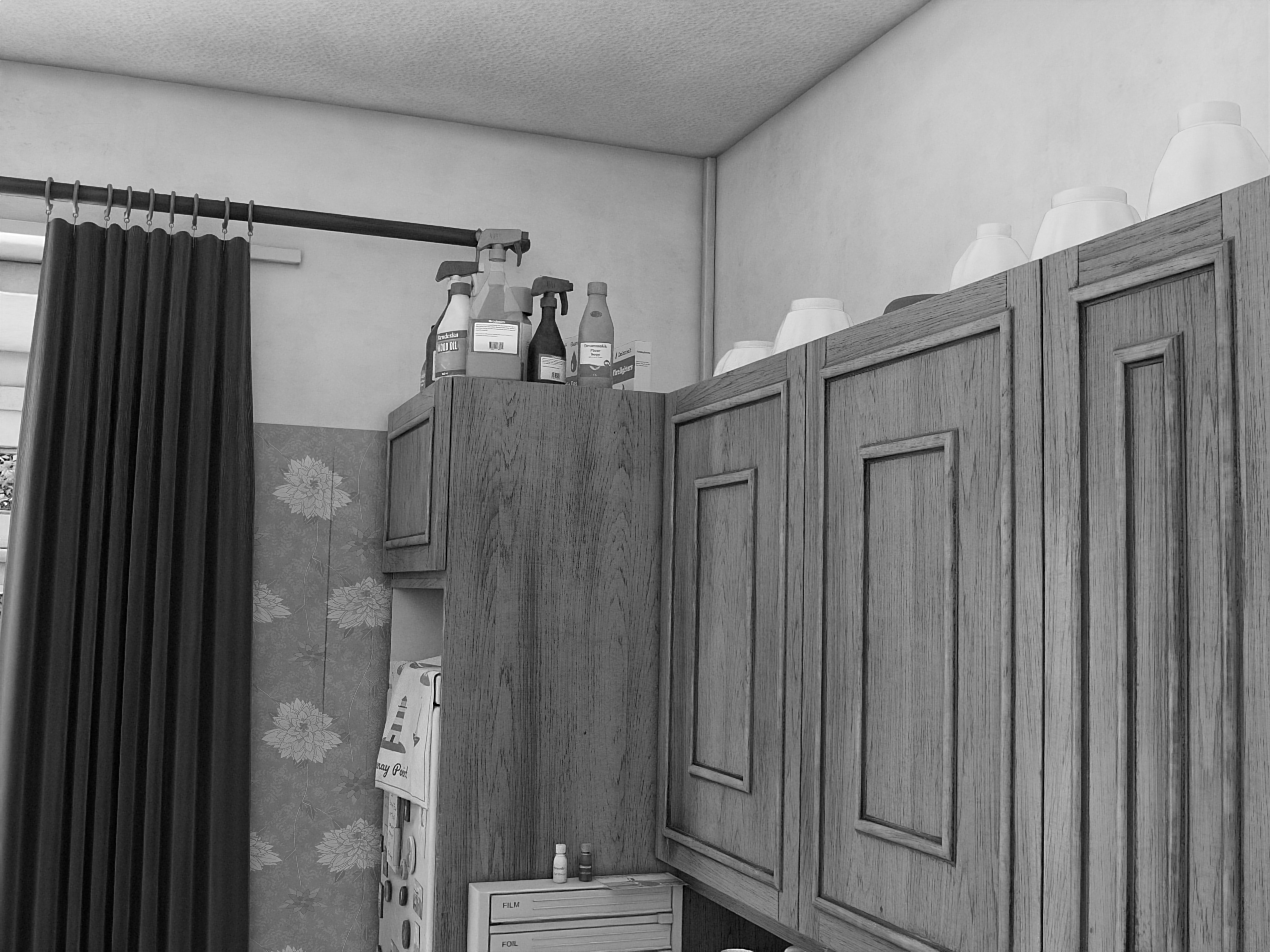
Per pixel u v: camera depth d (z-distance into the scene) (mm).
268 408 2839
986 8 2188
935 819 1607
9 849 2444
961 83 2249
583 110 2946
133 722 2563
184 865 2558
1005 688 1479
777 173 2916
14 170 2690
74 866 2494
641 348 2873
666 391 3174
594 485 2476
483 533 2393
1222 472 1191
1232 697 1165
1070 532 1399
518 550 2414
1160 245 1292
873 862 1735
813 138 2761
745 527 2167
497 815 2361
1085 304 1393
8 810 2449
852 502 1842
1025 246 2059
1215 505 1208
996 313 1544
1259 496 1157
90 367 2612
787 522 2023
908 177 2398
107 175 2756
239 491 2675
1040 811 1419
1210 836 1188
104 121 2762
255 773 2769
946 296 1646
